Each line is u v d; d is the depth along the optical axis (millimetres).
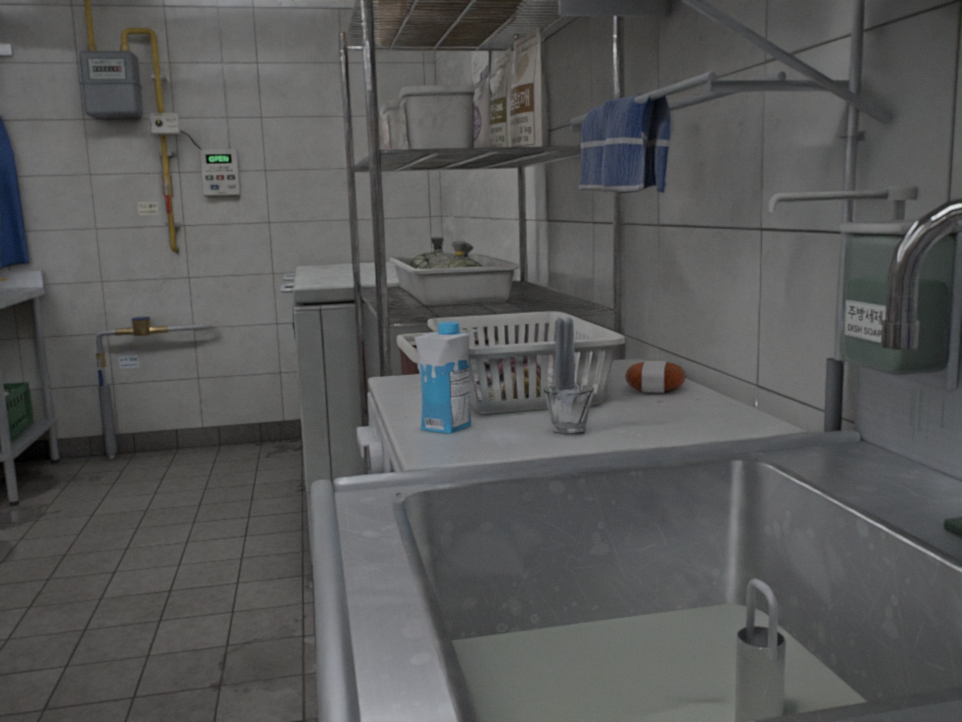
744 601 1060
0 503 3595
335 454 2679
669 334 1725
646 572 1037
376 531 850
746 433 1157
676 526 1036
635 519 1024
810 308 1237
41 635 2446
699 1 961
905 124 1018
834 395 1126
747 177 1386
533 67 1888
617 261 1842
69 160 4028
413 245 4422
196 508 3456
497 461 1074
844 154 1135
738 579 1059
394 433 1216
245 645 2348
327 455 2674
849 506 874
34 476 3957
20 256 4031
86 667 2261
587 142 1472
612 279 2025
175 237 4107
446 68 3993
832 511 895
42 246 4065
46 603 2647
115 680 2193
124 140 4062
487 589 998
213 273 4244
